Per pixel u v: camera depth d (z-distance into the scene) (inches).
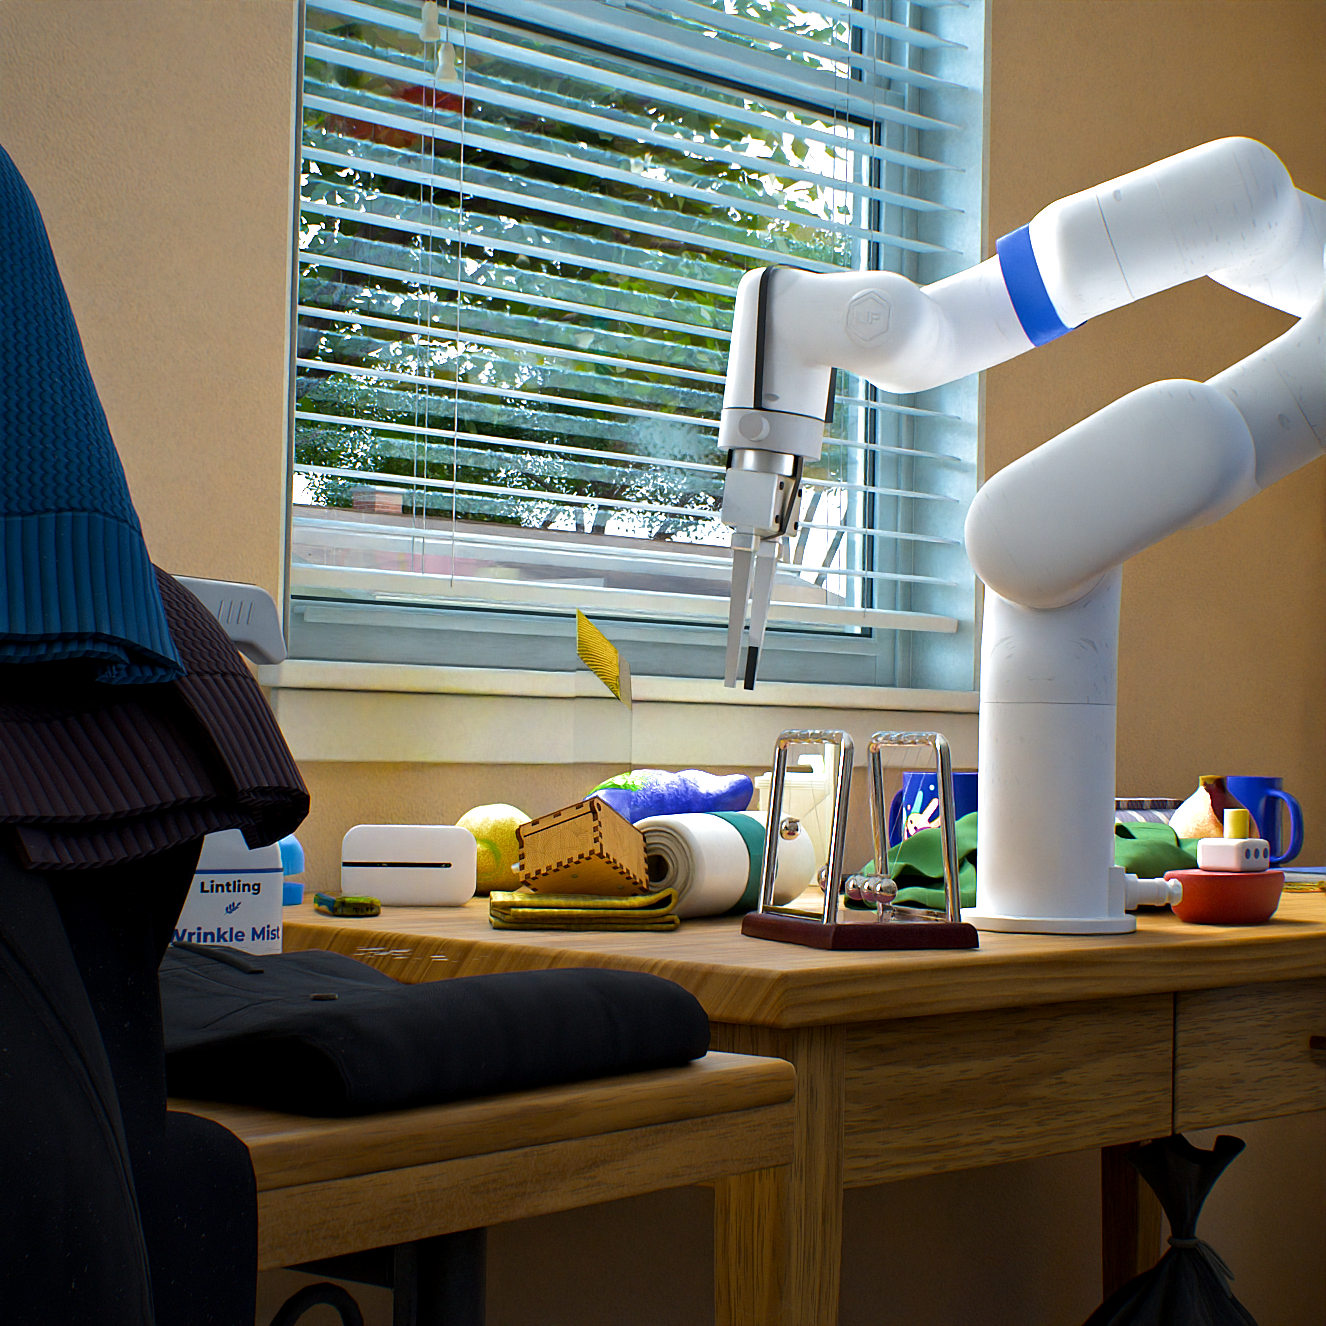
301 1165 38.87
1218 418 69.46
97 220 80.80
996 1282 112.74
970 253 113.03
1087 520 69.96
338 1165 39.50
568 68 97.94
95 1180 33.16
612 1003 46.13
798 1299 61.36
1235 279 76.56
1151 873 81.55
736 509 76.51
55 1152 32.86
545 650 98.84
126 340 81.51
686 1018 47.63
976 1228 111.77
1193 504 69.59
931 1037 65.48
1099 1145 70.59
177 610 39.84
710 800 88.95
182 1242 36.02
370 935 68.20
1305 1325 130.76
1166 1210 98.51
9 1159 32.37
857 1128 63.40
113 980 37.59
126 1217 33.50
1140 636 121.00
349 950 68.71
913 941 65.67
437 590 91.34
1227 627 126.28
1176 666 123.11
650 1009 46.90
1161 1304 97.09
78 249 80.30
